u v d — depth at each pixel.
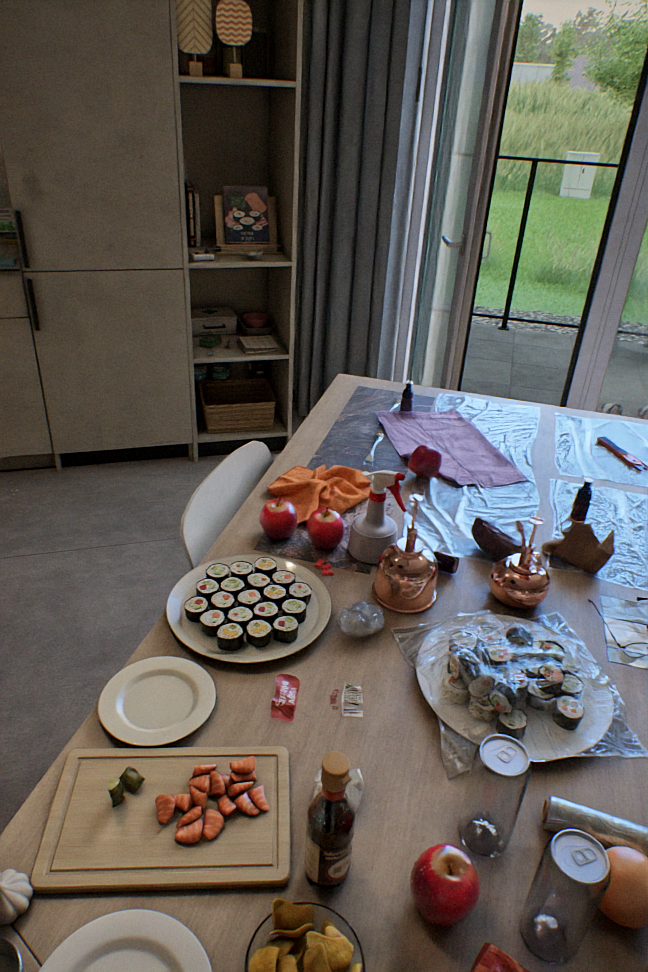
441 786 0.935
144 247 2.672
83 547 2.613
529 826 0.891
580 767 0.971
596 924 0.790
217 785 0.886
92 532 2.698
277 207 3.002
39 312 2.694
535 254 8.645
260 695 1.056
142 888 0.796
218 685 1.070
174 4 2.309
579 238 10.862
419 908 0.768
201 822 0.850
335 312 3.314
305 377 3.541
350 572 1.326
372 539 1.319
